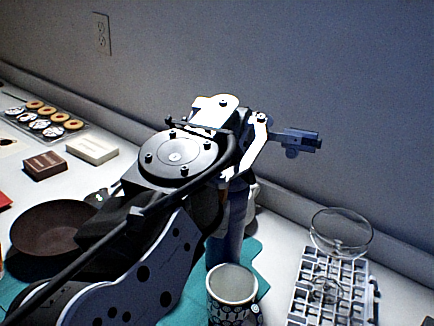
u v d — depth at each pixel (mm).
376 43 690
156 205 236
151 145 307
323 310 711
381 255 832
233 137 290
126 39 1072
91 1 1095
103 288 215
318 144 454
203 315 696
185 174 280
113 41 1108
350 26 705
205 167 285
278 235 897
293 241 884
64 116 1268
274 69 835
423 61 656
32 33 1344
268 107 885
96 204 876
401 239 819
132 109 1182
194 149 301
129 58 1097
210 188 307
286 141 461
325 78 775
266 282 772
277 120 885
